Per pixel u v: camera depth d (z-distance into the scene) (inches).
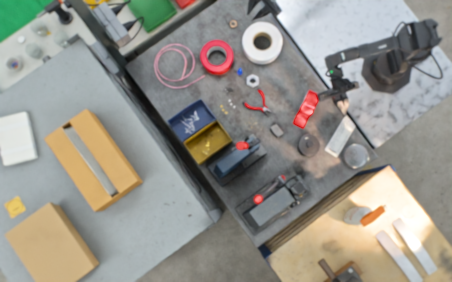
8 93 50.91
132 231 49.26
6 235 46.40
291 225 90.20
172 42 80.46
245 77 79.79
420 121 112.91
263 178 77.84
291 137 78.63
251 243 109.55
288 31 83.30
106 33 66.47
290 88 79.59
